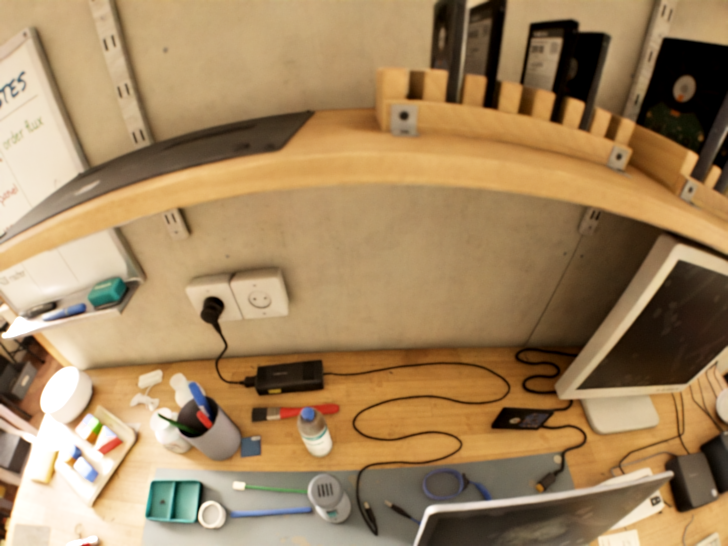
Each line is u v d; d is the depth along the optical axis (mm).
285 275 478
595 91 132
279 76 235
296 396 579
